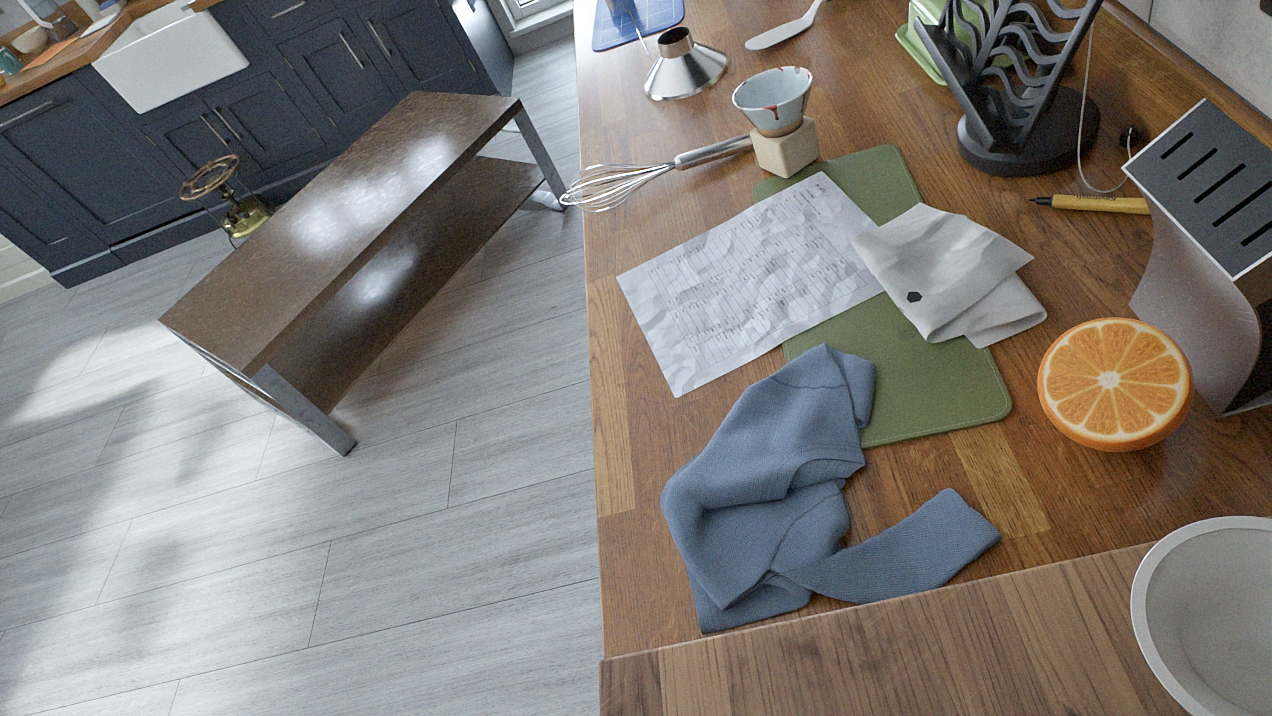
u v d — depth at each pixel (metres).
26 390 3.221
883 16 1.051
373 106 3.228
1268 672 0.398
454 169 2.245
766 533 0.580
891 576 0.543
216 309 2.155
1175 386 0.494
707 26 1.214
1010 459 0.576
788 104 0.806
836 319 0.720
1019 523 0.542
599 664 0.535
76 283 3.762
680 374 0.748
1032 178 0.756
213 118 3.197
